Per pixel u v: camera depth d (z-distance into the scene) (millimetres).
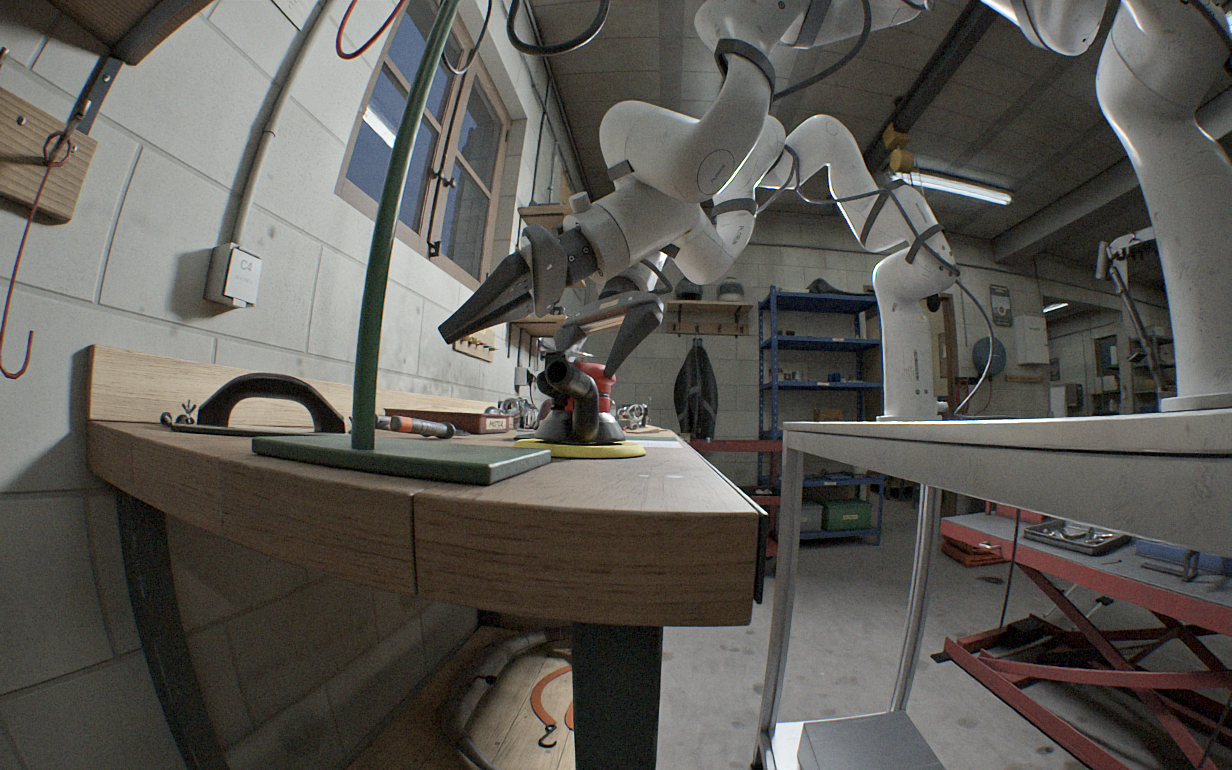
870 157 2475
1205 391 123
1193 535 69
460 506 189
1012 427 209
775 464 2829
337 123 619
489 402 1471
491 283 363
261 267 463
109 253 236
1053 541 842
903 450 373
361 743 610
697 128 321
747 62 311
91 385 218
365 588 754
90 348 221
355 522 189
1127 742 395
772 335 3037
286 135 501
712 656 1501
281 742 408
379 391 830
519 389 1862
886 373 725
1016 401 3299
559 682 1009
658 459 436
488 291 364
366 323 249
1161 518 89
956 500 3257
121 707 163
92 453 210
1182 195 125
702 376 3387
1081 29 162
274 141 478
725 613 178
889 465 403
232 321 455
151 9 141
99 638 173
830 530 2929
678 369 3498
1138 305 3263
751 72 313
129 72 187
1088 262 3321
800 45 398
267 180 484
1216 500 60
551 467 335
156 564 258
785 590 895
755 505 200
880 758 574
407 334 970
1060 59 1181
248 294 440
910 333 684
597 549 184
